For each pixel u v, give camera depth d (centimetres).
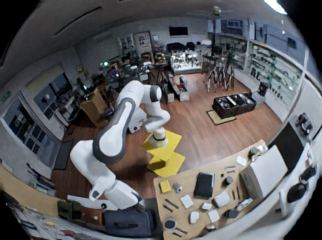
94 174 26.8
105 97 283.3
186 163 154.4
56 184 139.7
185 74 379.3
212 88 287.1
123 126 31.0
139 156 176.0
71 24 91.0
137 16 225.7
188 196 60.1
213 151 158.3
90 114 209.4
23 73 77.2
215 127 190.3
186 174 72.2
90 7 66.5
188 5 142.0
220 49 207.3
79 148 26.9
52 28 53.5
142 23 302.5
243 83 280.8
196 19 295.2
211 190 57.2
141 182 144.0
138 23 299.7
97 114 213.7
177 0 112.9
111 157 24.8
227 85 292.2
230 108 178.3
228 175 63.3
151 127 82.0
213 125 194.5
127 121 32.6
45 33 49.3
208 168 71.6
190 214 50.3
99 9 90.8
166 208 56.8
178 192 63.9
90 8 69.8
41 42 63.0
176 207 56.2
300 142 23.9
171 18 295.0
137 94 45.2
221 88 282.5
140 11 176.5
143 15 227.1
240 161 67.1
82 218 51.1
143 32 352.2
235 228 26.9
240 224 28.0
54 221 31.0
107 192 28.6
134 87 45.4
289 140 38.5
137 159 172.5
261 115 183.8
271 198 28.9
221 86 290.7
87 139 222.9
